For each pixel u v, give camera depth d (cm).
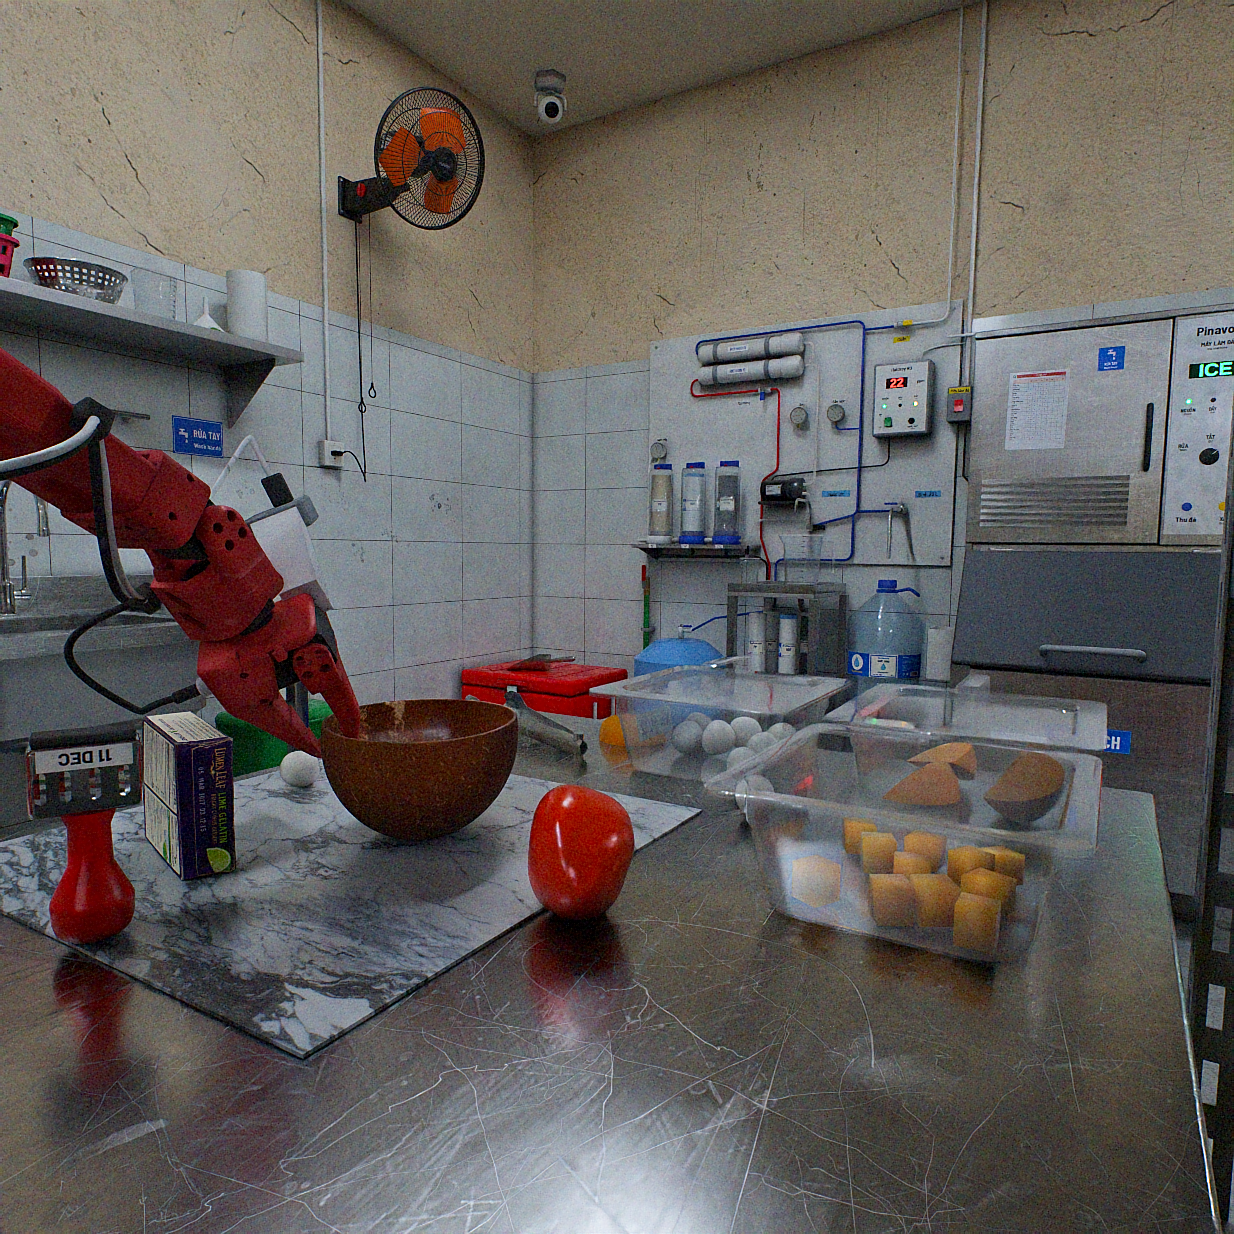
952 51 289.0
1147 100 261.7
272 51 264.9
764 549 334.3
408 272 319.8
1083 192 272.3
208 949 35.3
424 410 330.7
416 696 335.9
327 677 45.2
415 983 32.7
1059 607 220.2
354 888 41.8
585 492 379.5
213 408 254.2
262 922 37.9
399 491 321.7
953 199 288.9
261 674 43.6
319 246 284.3
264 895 40.8
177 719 47.2
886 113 301.6
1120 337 216.6
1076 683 215.4
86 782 34.6
